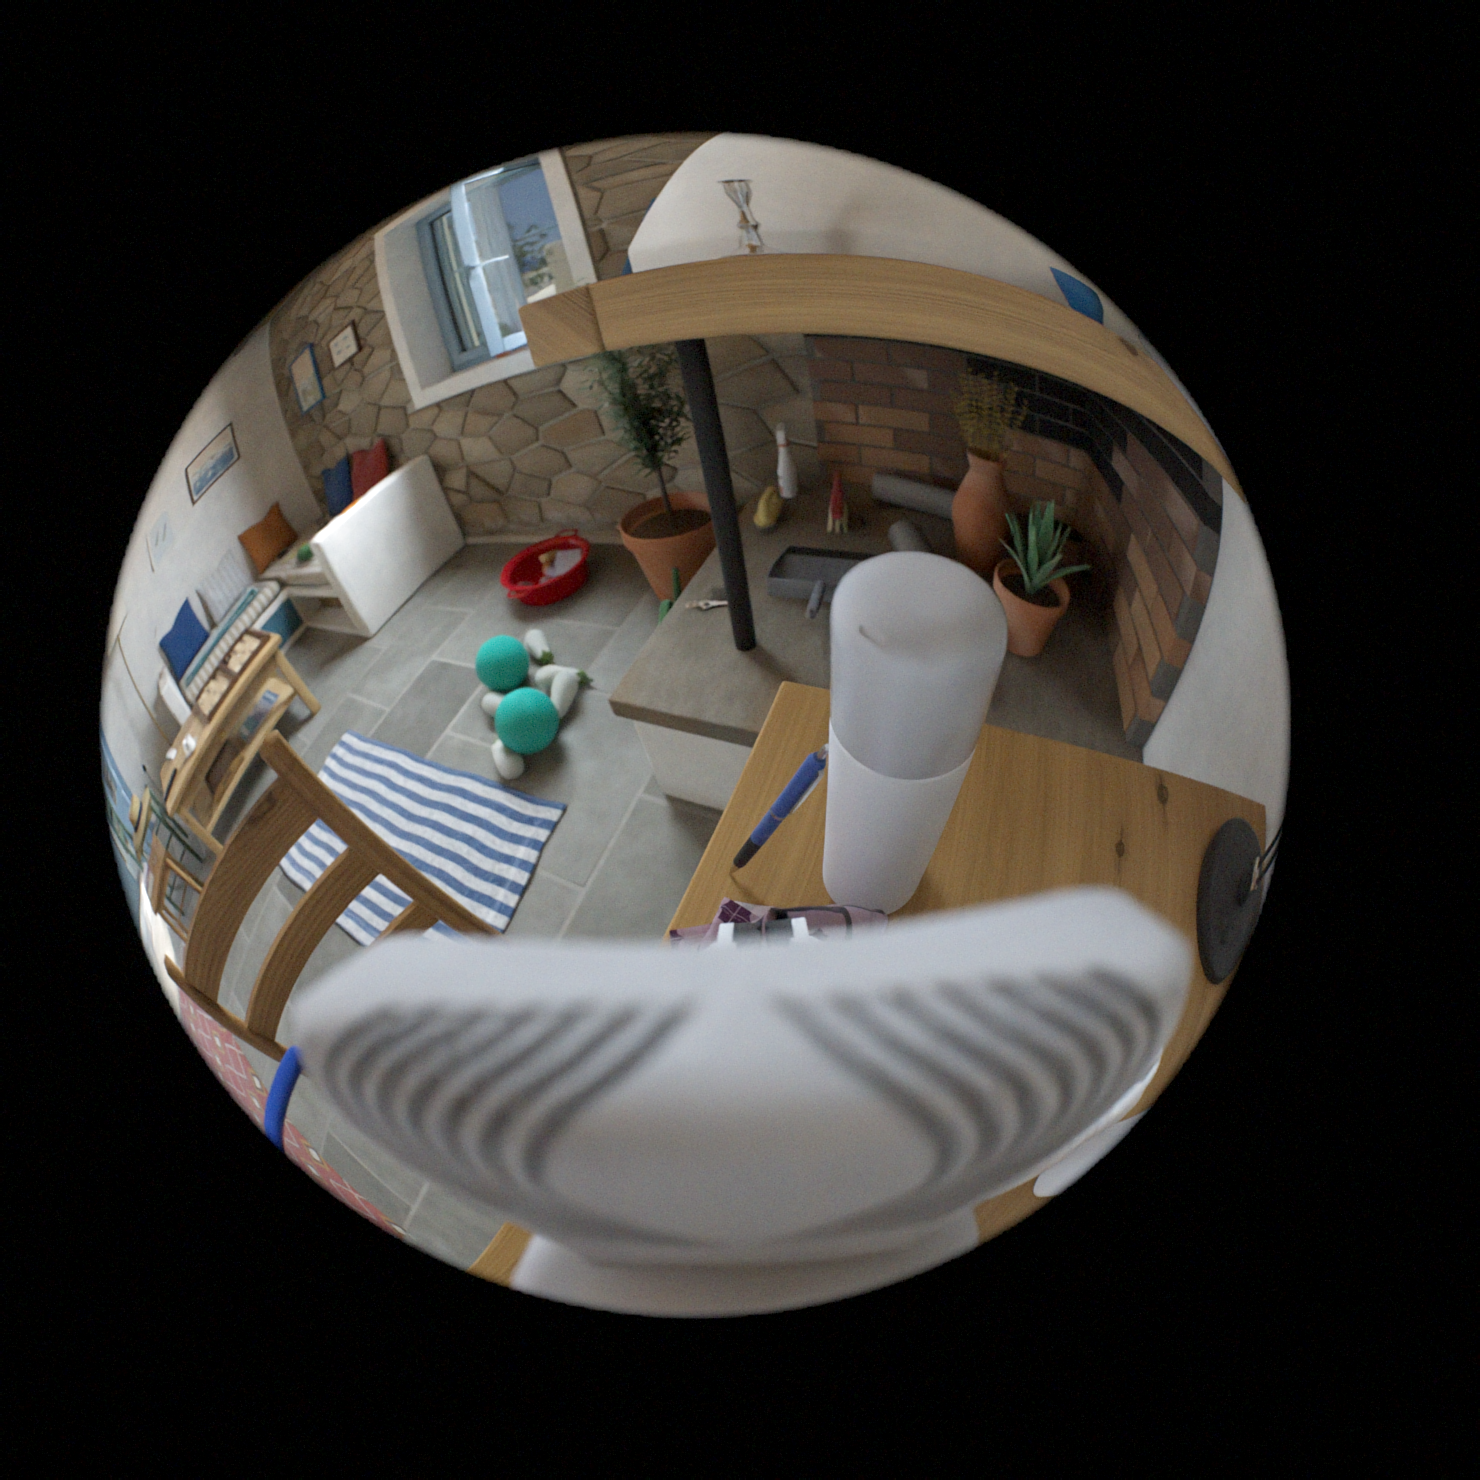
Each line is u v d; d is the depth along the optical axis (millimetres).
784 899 330
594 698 1577
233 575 2233
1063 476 1091
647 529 1695
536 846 1265
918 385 1125
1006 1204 129
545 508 2163
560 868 1225
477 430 1910
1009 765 356
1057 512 1191
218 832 1538
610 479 1910
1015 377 941
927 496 1250
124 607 1065
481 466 2084
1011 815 330
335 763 1622
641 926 1099
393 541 2094
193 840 1542
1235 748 343
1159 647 609
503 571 1971
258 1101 665
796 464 1567
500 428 1867
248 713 1793
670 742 1105
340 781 1556
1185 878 242
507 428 1857
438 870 1263
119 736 1298
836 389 1251
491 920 1147
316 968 1092
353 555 1905
